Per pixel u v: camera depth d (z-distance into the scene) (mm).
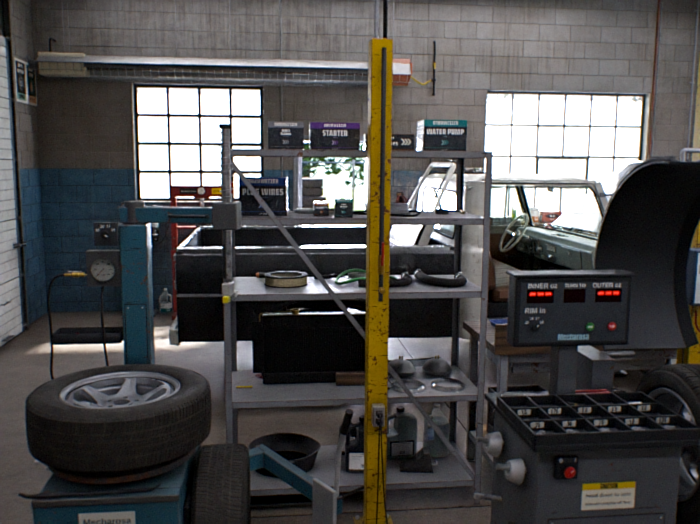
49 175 8303
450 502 3807
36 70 8124
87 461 2478
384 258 3261
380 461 3455
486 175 3539
